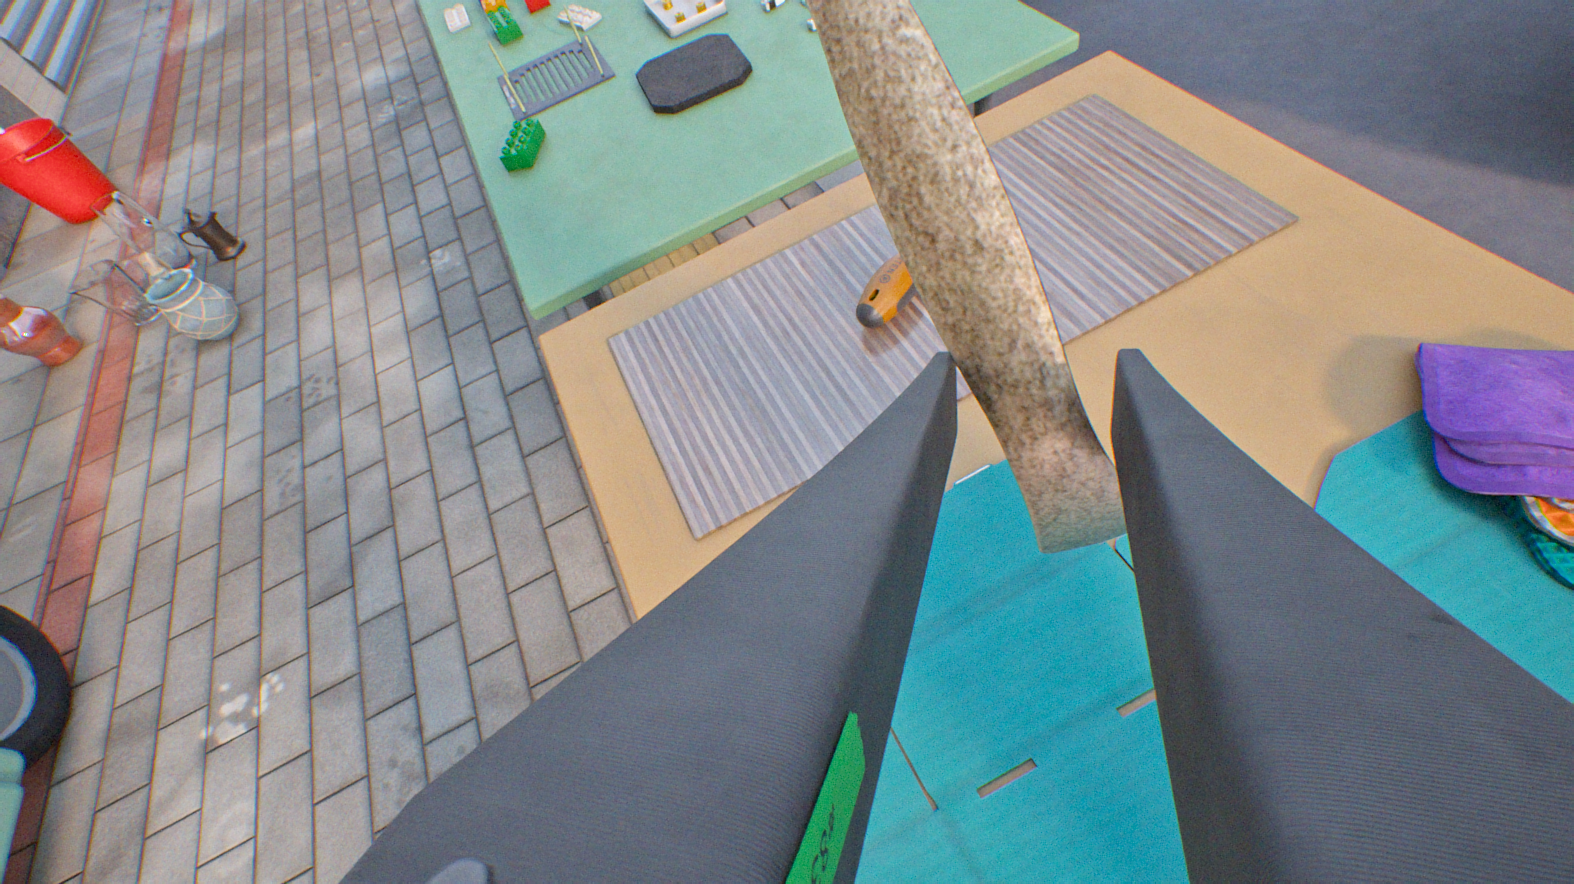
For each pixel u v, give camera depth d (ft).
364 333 6.382
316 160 8.476
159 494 5.814
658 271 5.907
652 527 1.618
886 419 0.351
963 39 2.403
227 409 6.253
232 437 6.003
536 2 3.320
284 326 6.730
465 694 4.204
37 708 4.601
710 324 1.918
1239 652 0.183
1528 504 1.179
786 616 0.218
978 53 2.338
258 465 5.736
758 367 1.795
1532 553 1.179
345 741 4.215
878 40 0.393
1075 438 0.404
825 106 2.372
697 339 1.898
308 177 8.280
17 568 5.703
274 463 5.702
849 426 1.634
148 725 4.600
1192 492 0.255
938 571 1.397
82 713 4.774
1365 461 1.322
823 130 2.300
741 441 1.681
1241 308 1.575
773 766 0.168
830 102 2.378
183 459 5.987
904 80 0.390
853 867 0.207
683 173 2.347
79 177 8.651
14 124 10.091
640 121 2.590
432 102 8.634
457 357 5.896
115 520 5.758
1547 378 1.251
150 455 6.130
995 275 0.391
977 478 1.487
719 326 1.906
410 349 6.128
